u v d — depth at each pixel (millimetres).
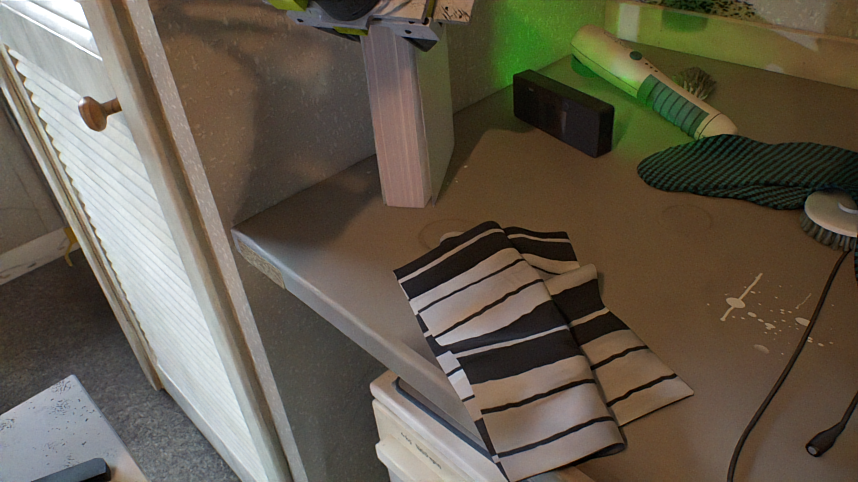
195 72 652
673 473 445
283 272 676
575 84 969
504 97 955
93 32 673
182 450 1606
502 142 845
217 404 1310
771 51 929
